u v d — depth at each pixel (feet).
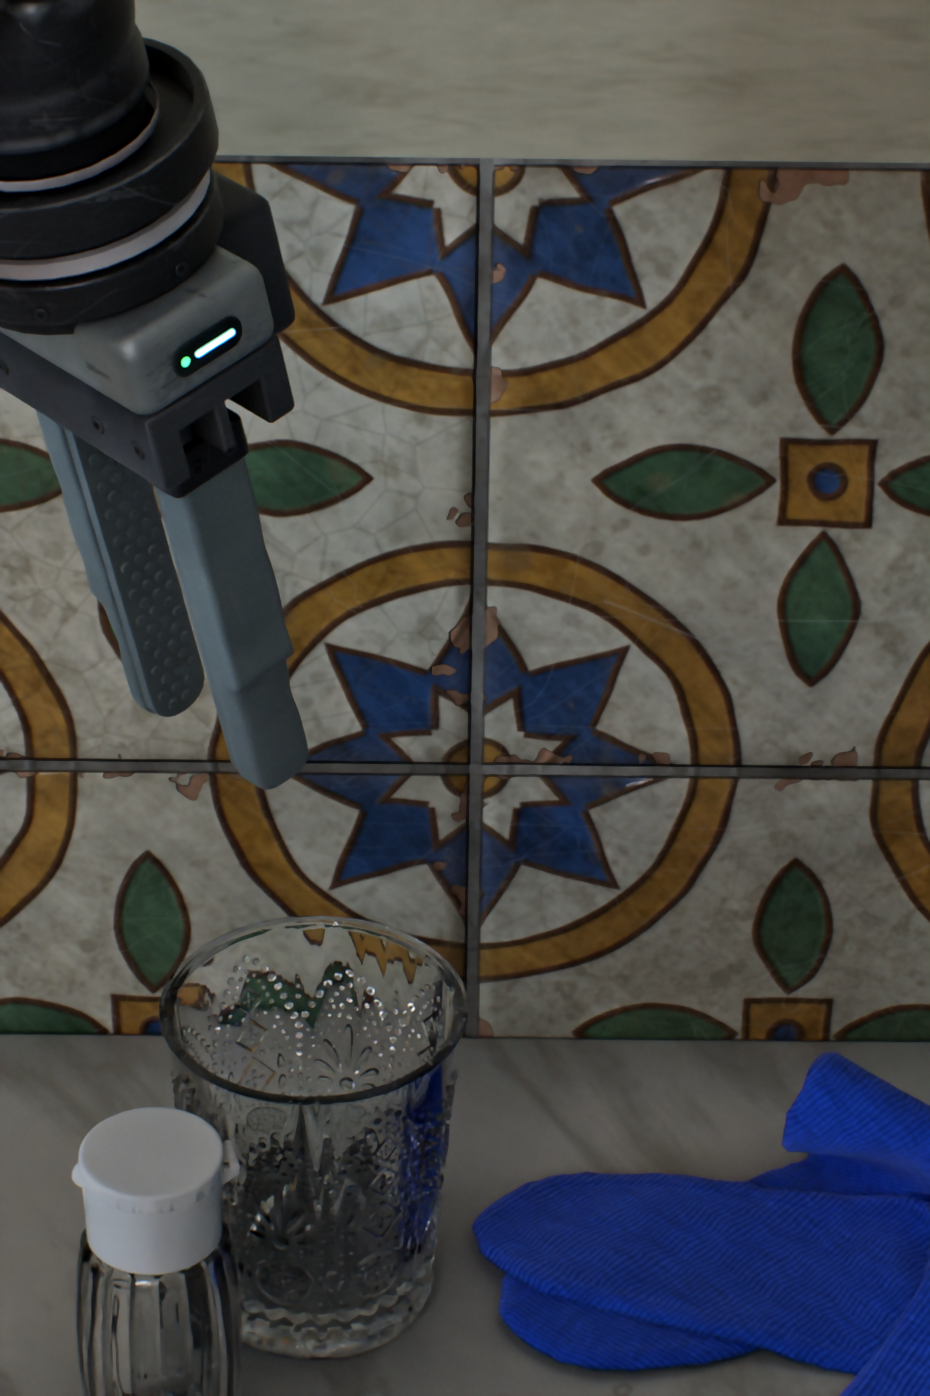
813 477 3.360
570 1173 3.517
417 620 3.442
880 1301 3.326
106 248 2.487
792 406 3.319
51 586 3.421
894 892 3.616
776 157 3.186
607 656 3.465
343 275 3.246
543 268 3.243
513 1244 3.393
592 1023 3.704
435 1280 3.381
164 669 2.912
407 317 3.269
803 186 3.201
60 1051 3.671
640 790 3.548
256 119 3.165
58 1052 3.670
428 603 3.432
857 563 3.410
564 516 3.381
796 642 3.457
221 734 3.511
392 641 3.455
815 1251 3.389
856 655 3.465
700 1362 3.277
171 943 3.647
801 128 3.171
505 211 3.213
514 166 3.190
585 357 3.292
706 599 3.431
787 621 3.444
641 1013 3.697
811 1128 3.382
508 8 3.110
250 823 3.568
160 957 3.656
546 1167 3.525
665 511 3.379
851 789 3.549
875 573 3.416
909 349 3.288
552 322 3.272
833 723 3.507
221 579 2.698
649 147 3.180
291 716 2.828
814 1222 3.422
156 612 2.875
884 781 3.544
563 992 3.682
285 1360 3.285
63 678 3.476
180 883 3.607
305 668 3.471
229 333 2.540
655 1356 3.271
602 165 3.189
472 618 3.441
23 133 2.443
